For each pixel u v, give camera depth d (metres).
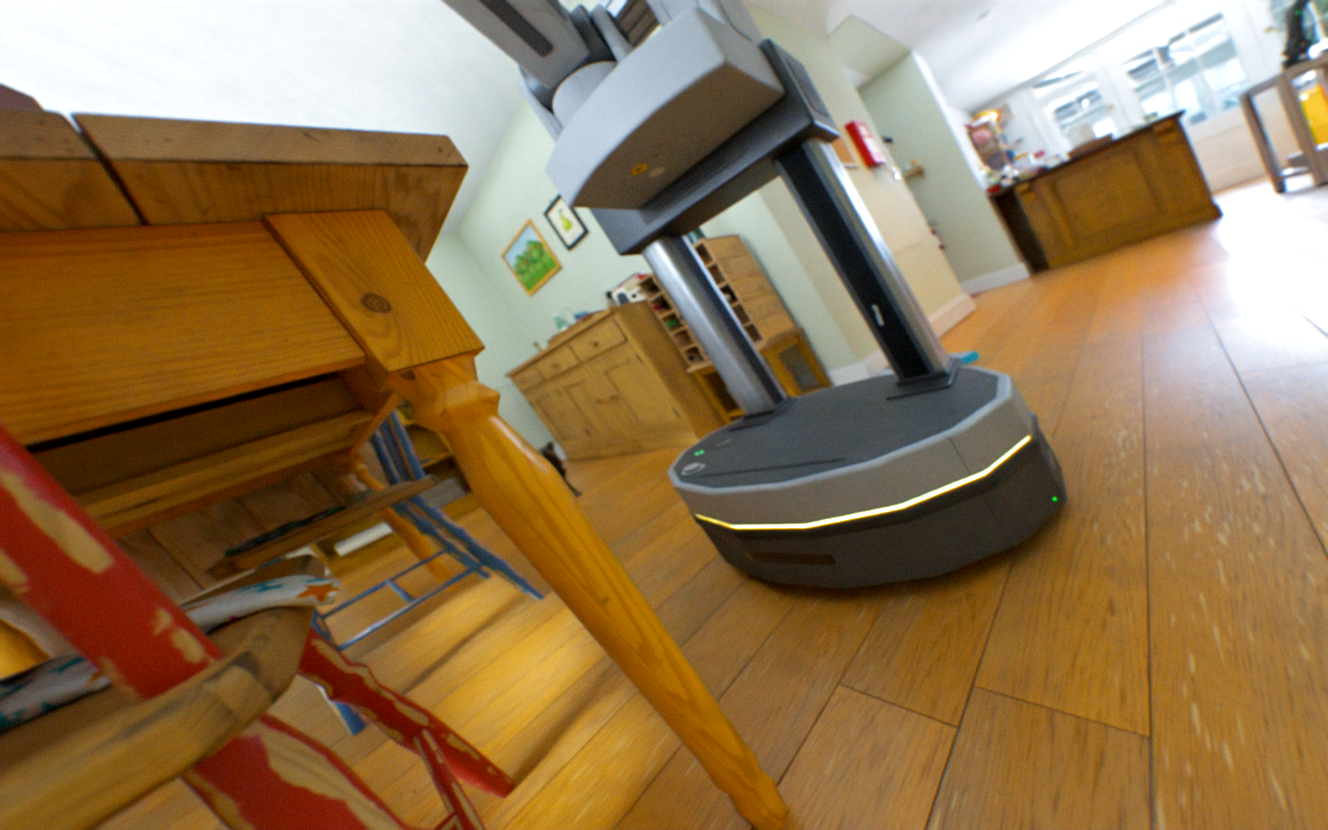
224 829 0.648
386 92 1.798
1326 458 0.547
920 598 0.574
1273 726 0.322
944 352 0.825
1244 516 0.509
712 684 0.565
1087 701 0.383
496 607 1.064
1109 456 0.722
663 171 0.765
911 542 0.552
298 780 0.197
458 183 0.306
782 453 0.708
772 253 1.756
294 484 1.229
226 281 0.248
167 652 0.169
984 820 0.331
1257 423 0.662
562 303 2.853
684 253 0.984
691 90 0.558
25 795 0.135
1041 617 0.480
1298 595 0.403
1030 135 5.026
